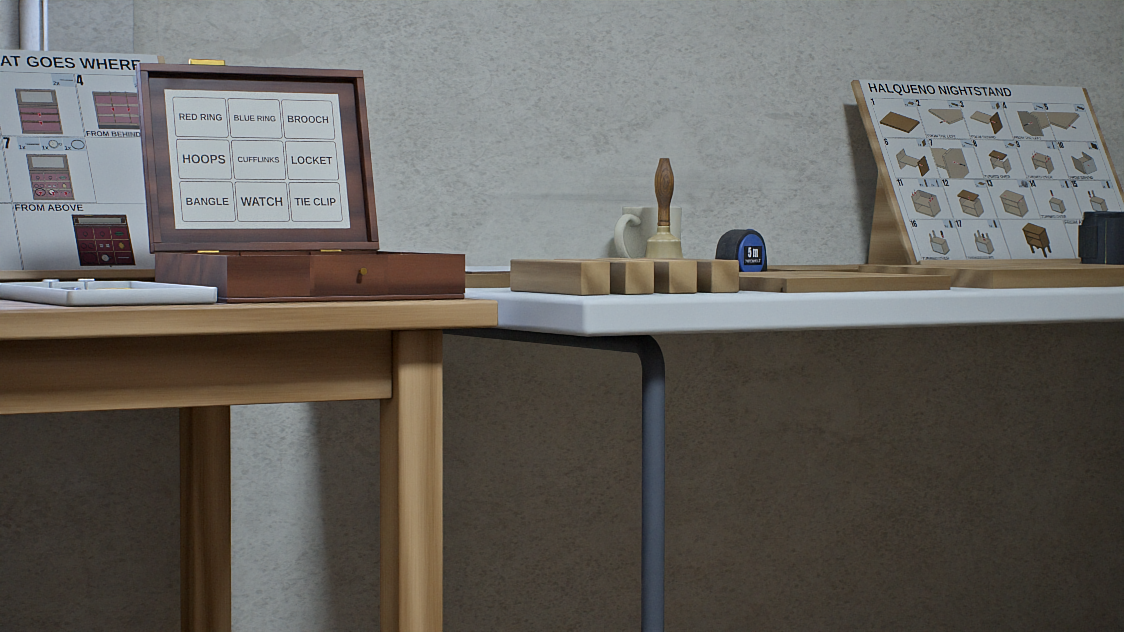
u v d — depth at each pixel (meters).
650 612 2.574
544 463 3.270
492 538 3.235
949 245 3.371
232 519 3.049
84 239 2.759
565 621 3.297
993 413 3.655
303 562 3.100
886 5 3.525
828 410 3.502
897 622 3.580
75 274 2.714
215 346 2.316
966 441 3.631
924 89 3.489
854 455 3.528
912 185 3.391
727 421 3.415
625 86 3.310
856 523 3.535
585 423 3.300
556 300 2.514
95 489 2.958
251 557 3.064
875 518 3.552
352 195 2.610
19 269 2.705
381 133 3.131
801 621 3.493
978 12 3.610
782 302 2.581
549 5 3.246
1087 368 3.744
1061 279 2.824
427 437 2.416
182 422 2.937
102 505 2.963
